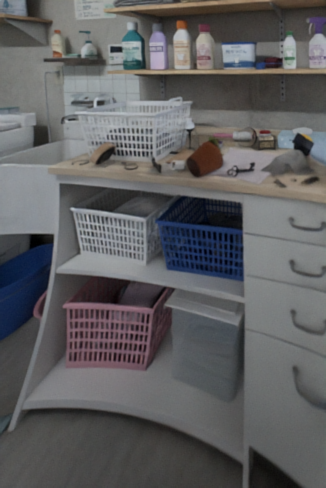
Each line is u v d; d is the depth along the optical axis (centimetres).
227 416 121.1
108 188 156.7
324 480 105.8
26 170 152.0
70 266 136.3
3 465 133.7
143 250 136.5
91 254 140.3
